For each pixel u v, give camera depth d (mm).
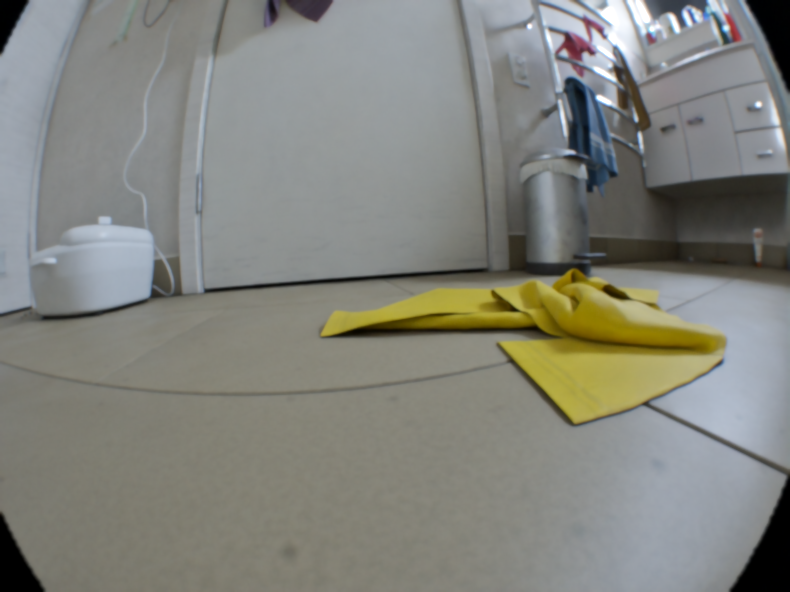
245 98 655
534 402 109
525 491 63
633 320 135
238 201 678
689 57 639
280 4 639
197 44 595
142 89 568
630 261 946
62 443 51
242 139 666
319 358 188
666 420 66
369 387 146
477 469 76
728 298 182
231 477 72
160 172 617
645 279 429
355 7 685
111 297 381
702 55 401
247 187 680
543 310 210
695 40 540
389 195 751
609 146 690
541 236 632
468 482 71
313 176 712
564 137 750
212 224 668
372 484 75
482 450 85
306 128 697
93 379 115
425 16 727
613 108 738
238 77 643
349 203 734
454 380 143
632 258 948
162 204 627
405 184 757
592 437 76
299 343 223
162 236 635
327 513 63
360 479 77
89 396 94
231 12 608
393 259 765
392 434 101
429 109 754
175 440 84
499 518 56
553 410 99
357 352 198
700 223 881
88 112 513
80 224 552
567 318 170
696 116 562
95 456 57
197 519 51
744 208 548
